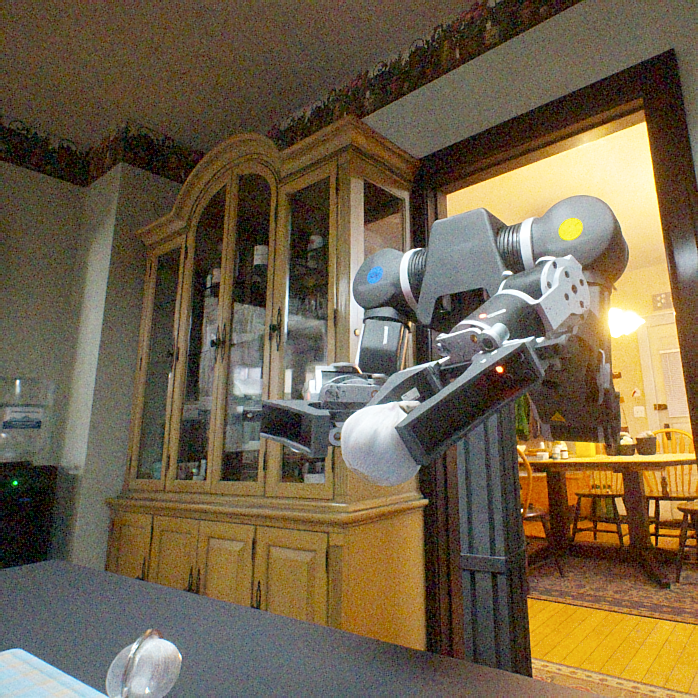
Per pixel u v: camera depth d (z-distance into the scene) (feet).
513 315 1.160
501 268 2.094
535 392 1.576
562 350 0.915
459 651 5.854
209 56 7.821
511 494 2.086
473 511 2.048
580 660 6.875
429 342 6.464
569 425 1.718
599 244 1.920
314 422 0.985
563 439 1.857
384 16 7.214
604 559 11.465
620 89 5.481
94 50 7.614
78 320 8.901
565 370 1.416
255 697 1.180
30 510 7.543
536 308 1.200
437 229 2.302
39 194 9.187
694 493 12.573
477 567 1.990
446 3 7.040
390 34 7.539
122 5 6.865
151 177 9.374
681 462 9.941
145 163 9.323
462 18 7.139
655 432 13.976
